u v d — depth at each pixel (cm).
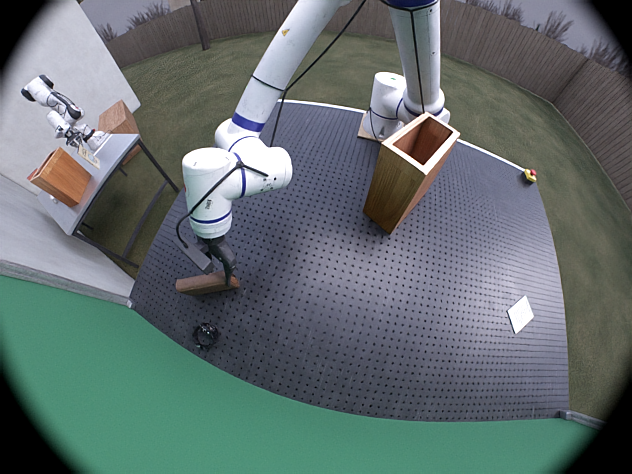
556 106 330.0
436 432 32.7
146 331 46.4
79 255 83.5
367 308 59.6
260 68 36.9
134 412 15.5
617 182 179.0
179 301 60.0
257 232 72.1
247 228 73.3
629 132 150.8
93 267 84.4
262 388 48.0
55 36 107.4
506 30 272.0
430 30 29.5
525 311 52.2
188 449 14.5
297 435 27.5
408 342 53.7
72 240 101.0
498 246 66.6
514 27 256.1
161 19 440.9
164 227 73.8
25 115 112.7
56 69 127.0
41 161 149.2
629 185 156.6
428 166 43.5
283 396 47.0
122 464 8.3
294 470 17.2
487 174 84.9
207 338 54.7
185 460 12.6
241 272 65.5
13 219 48.8
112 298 49.2
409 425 37.7
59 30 107.9
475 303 57.2
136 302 58.3
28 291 19.8
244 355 52.9
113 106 206.8
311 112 104.9
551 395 35.0
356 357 52.7
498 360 46.1
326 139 93.4
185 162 31.6
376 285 62.9
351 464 20.5
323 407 45.2
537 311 51.7
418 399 44.3
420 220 73.1
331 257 67.6
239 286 63.3
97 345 23.6
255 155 40.7
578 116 261.9
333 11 30.4
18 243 37.5
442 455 22.6
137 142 113.2
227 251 45.8
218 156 34.8
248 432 23.9
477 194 78.8
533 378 39.8
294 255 68.1
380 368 50.5
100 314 35.3
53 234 78.0
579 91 247.9
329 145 91.4
